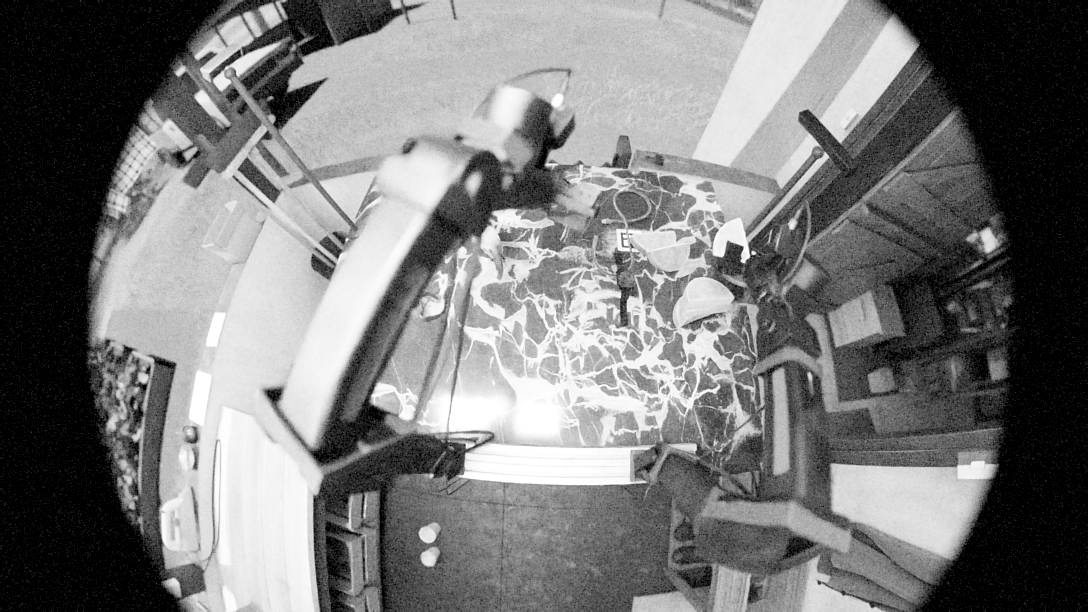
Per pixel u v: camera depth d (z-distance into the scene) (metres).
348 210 1.177
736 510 0.189
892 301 1.244
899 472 0.400
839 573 0.381
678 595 1.100
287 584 0.512
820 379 0.230
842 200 0.738
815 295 0.285
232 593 0.439
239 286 0.810
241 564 0.500
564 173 0.862
